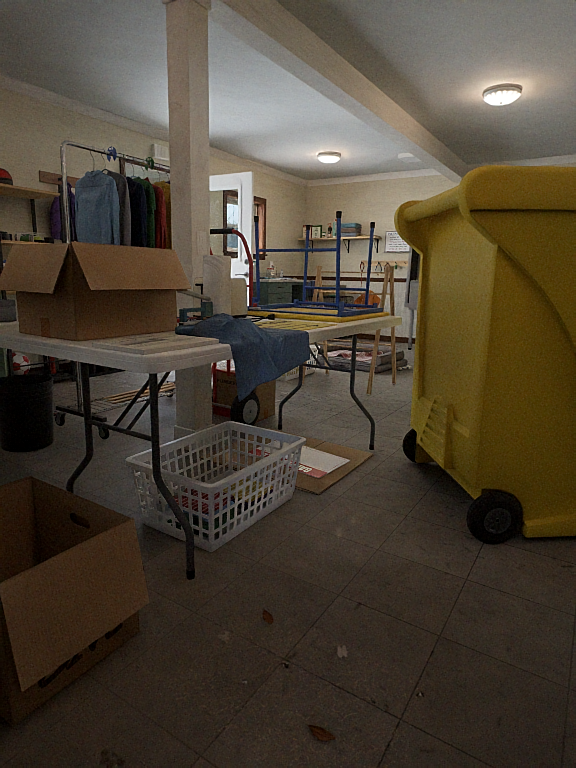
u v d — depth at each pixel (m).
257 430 2.195
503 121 4.648
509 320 1.635
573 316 1.629
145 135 5.081
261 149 5.886
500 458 1.739
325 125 4.897
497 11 2.755
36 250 1.459
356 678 1.170
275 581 1.535
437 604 1.444
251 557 1.662
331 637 1.301
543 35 3.011
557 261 1.586
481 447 1.725
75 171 4.484
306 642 1.282
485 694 1.133
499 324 1.636
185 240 2.436
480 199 1.514
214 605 1.417
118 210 2.716
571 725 1.059
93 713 1.061
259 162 6.564
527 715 1.081
